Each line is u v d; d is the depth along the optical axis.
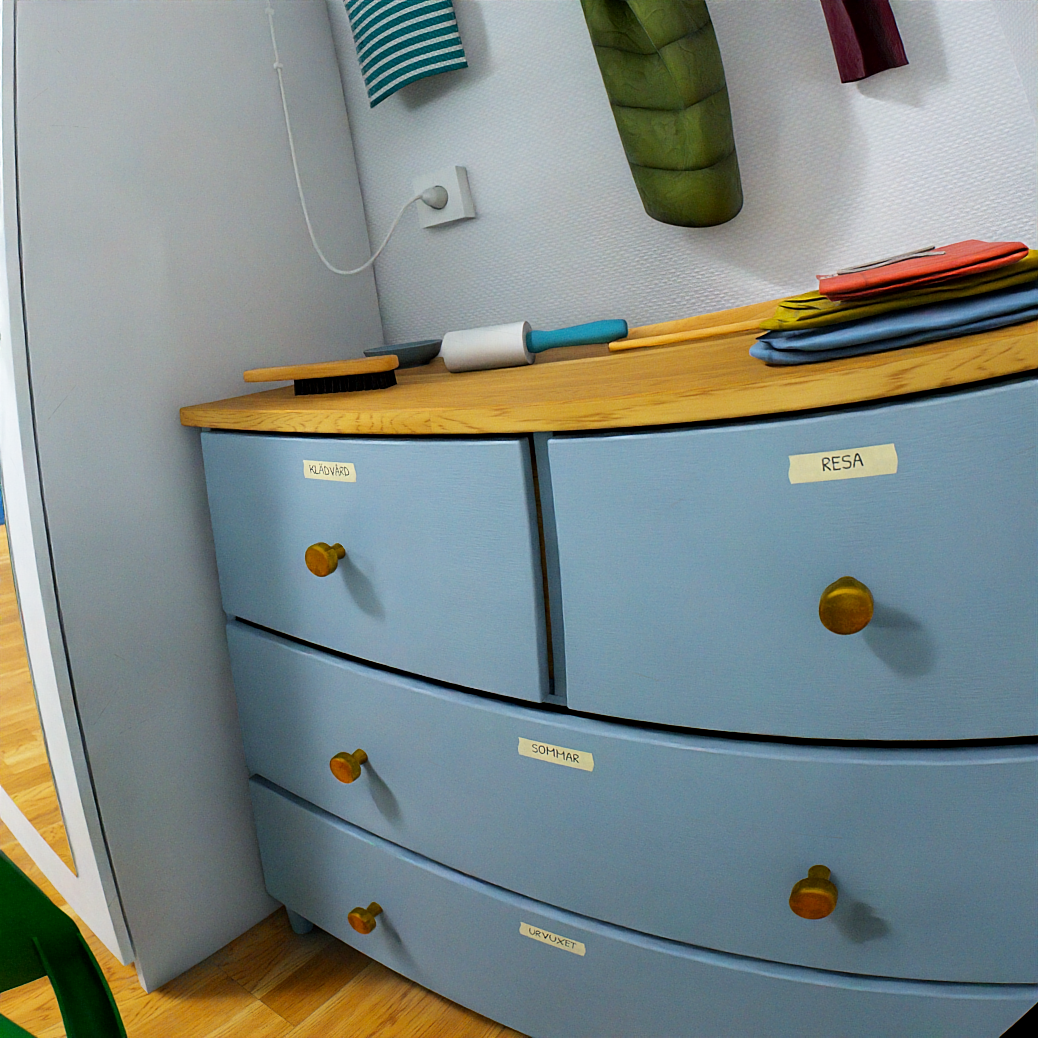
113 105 0.855
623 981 0.253
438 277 1.040
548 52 0.913
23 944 0.202
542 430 0.433
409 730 0.477
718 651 0.305
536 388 0.502
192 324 0.844
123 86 0.874
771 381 0.315
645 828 0.299
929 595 0.214
